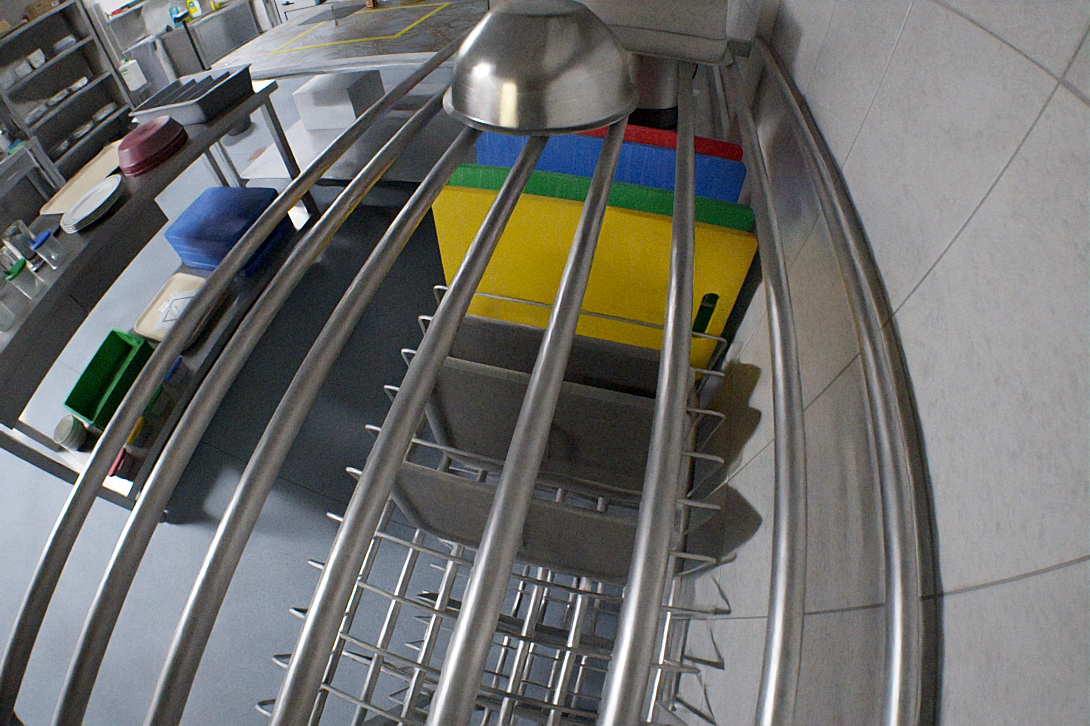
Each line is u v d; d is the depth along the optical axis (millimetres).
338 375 1606
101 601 133
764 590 340
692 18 429
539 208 552
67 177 2465
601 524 393
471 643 141
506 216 286
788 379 205
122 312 1846
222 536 160
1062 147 105
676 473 182
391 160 342
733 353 638
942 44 182
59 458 1325
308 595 1134
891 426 187
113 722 770
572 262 254
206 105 1143
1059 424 104
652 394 516
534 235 587
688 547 638
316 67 1473
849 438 273
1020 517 113
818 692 207
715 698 353
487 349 530
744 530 433
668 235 534
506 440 565
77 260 805
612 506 737
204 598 143
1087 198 94
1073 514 88
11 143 1729
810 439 336
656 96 856
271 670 984
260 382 1586
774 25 540
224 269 263
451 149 333
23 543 1067
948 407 176
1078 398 96
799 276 423
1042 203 120
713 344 654
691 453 489
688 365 215
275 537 1234
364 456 1415
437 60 479
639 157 641
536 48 306
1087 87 86
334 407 1525
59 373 1604
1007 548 115
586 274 252
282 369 1623
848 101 325
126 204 925
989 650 104
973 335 164
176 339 230
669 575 707
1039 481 108
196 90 1255
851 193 319
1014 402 131
